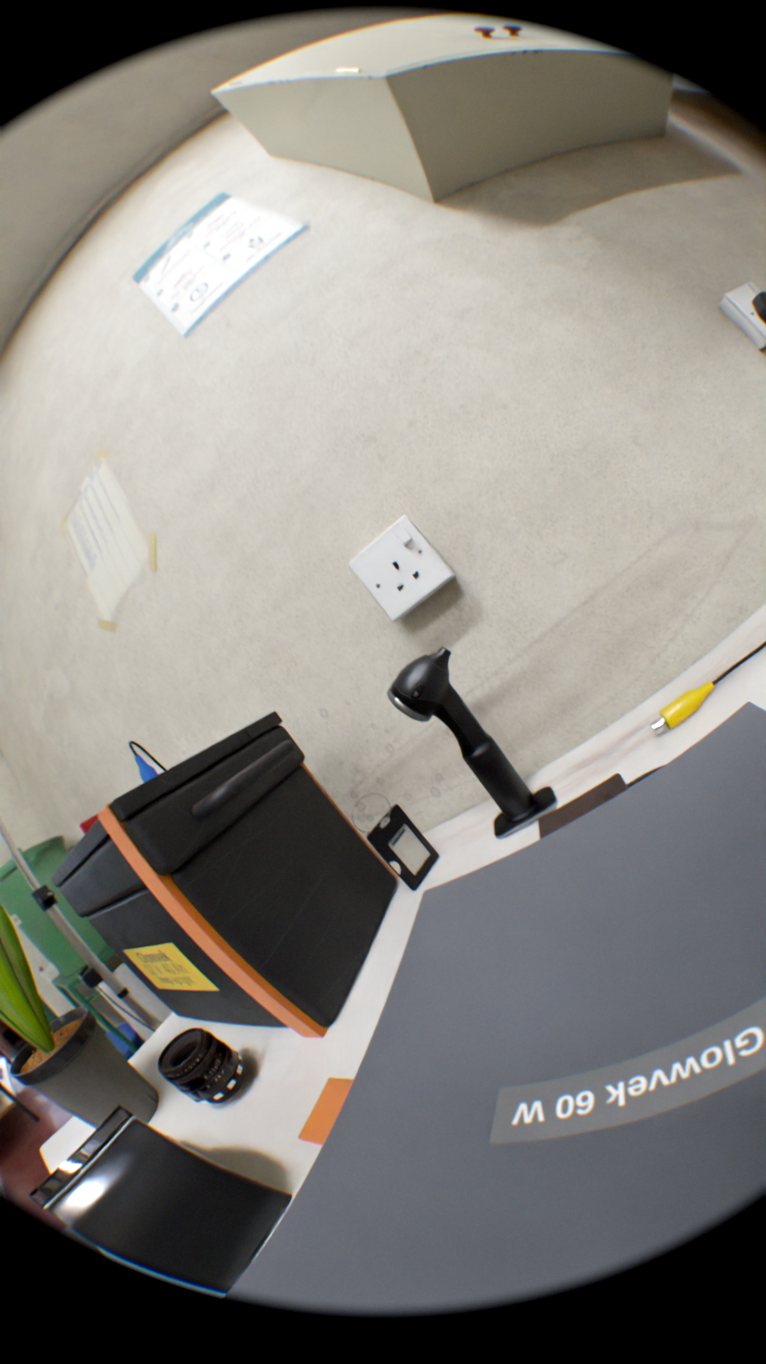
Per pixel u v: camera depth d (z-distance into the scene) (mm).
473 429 396
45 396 621
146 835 211
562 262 302
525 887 231
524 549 408
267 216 384
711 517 331
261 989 205
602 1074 77
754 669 248
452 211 316
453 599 442
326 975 243
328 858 336
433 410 404
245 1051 214
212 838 256
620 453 352
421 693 332
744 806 145
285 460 469
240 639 538
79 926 683
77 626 666
